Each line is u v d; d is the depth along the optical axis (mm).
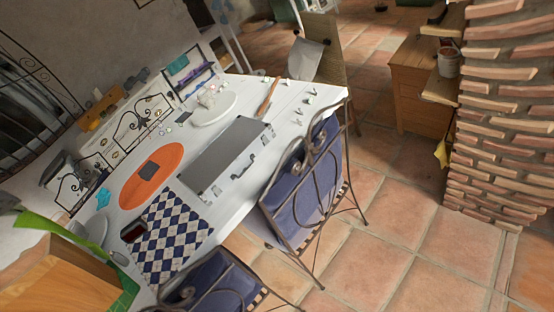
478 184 1017
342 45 3139
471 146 937
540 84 628
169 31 2644
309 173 881
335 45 1483
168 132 1482
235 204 915
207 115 1308
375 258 1317
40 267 593
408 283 1138
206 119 1283
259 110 1189
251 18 5277
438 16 714
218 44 5057
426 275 1120
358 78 2506
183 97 3051
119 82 2438
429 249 1205
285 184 850
